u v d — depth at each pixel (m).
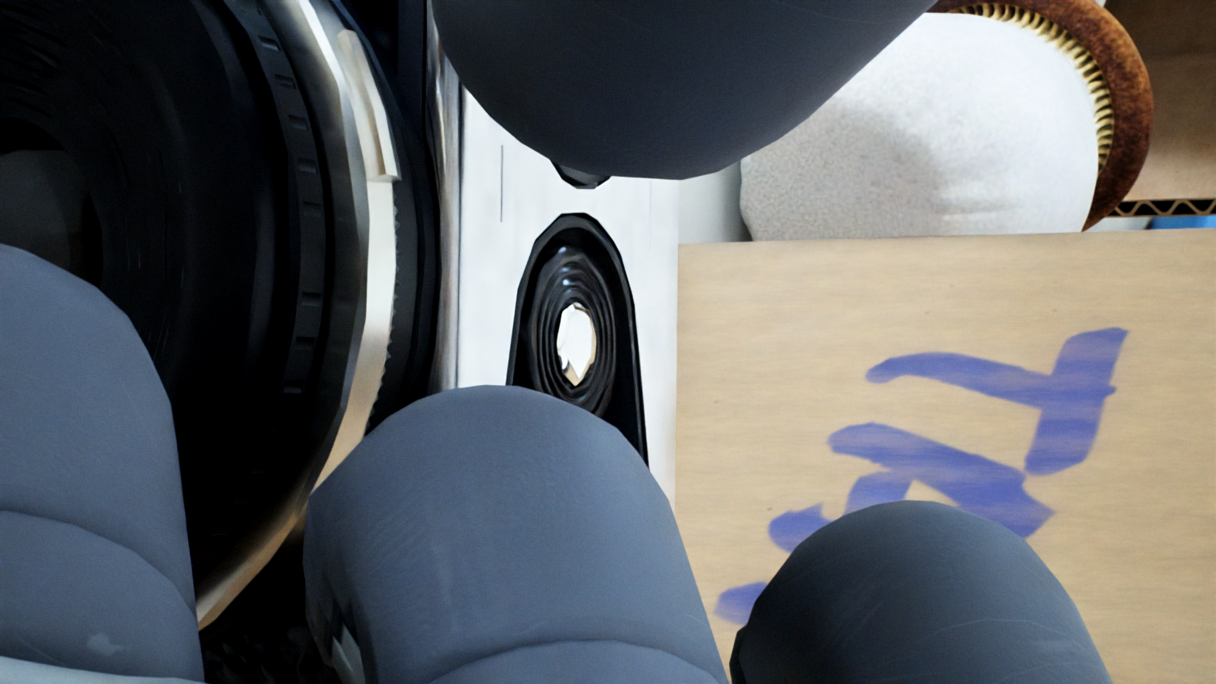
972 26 0.364
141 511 0.100
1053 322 0.295
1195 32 0.528
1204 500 0.250
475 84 0.126
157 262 0.136
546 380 0.155
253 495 0.136
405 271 0.141
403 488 0.117
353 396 0.135
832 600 0.134
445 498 0.116
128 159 0.138
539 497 0.116
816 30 0.115
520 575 0.112
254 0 0.138
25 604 0.092
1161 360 0.280
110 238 0.140
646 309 0.168
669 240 0.171
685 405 0.297
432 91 0.146
